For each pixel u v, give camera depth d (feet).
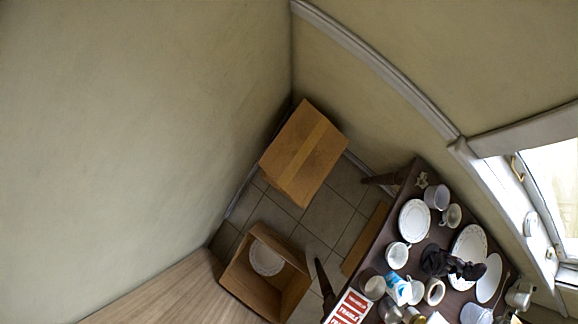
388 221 2.424
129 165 1.130
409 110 2.064
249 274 4.366
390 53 1.651
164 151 1.443
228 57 1.580
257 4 1.484
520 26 0.616
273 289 4.453
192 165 2.000
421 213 2.363
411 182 2.480
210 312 2.645
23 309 0.393
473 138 1.523
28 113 0.377
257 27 1.694
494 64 0.929
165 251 2.377
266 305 3.659
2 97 0.241
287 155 3.257
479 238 2.267
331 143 3.277
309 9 1.825
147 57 0.881
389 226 2.417
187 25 1.012
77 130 0.656
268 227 4.714
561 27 0.377
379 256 2.372
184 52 1.116
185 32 1.030
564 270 1.220
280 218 4.831
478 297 2.208
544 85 0.658
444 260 1.930
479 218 2.431
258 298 3.716
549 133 0.740
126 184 1.174
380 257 2.371
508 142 1.151
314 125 3.311
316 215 4.837
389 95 2.132
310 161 3.245
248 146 3.494
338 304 2.299
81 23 0.466
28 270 0.465
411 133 2.362
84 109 0.655
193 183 2.236
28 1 0.221
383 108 2.414
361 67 2.107
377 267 2.355
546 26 0.464
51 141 0.527
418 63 1.496
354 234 4.776
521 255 1.963
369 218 4.819
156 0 0.738
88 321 1.079
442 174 2.473
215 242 4.756
